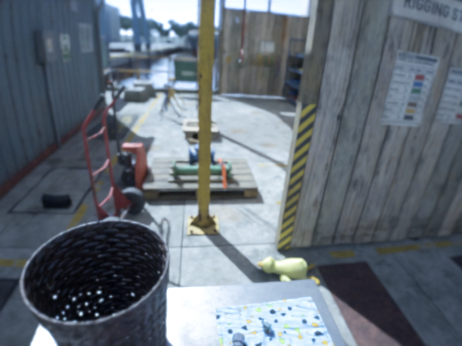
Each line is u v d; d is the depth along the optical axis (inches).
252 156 159.88
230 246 87.63
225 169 115.62
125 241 23.65
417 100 70.37
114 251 23.81
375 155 76.34
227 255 83.80
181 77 312.92
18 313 57.46
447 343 58.04
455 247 93.07
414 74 66.94
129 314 15.40
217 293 30.93
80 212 97.36
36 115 126.36
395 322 64.30
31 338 52.55
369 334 61.24
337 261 84.55
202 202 90.06
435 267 83.28
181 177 116.81
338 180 78.26
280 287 32.39
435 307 68.52
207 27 67.37
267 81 336.82
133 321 15.92
